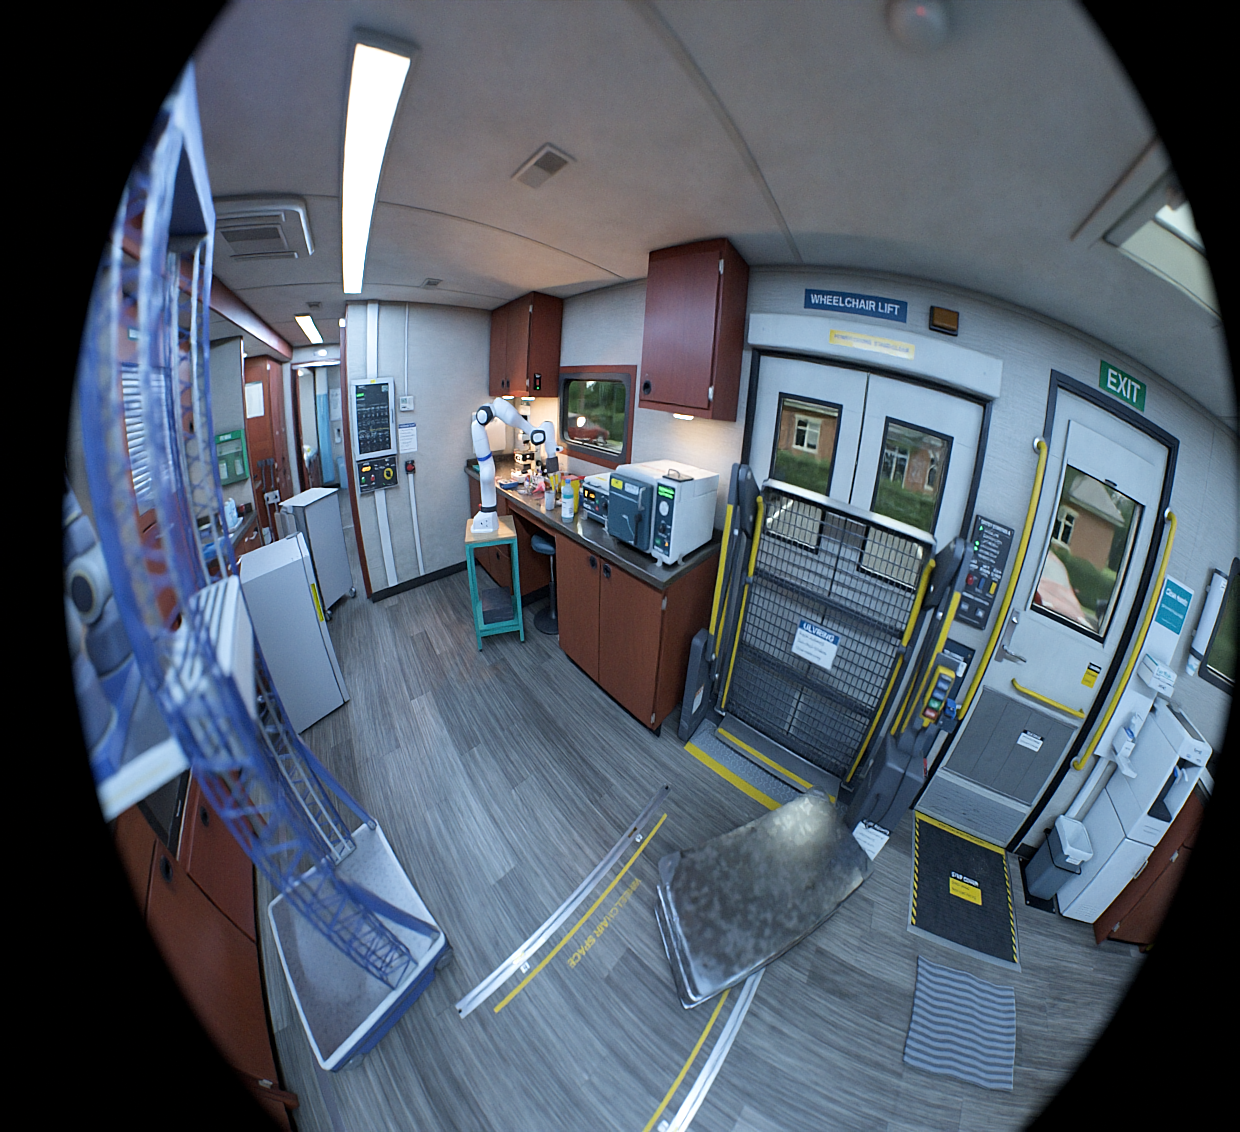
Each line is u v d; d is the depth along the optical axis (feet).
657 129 2.133
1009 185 1.048
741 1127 1.073
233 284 2.077
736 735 5.678
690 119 1.968
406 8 0.611
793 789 4.877
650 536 5.084
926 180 1.619
